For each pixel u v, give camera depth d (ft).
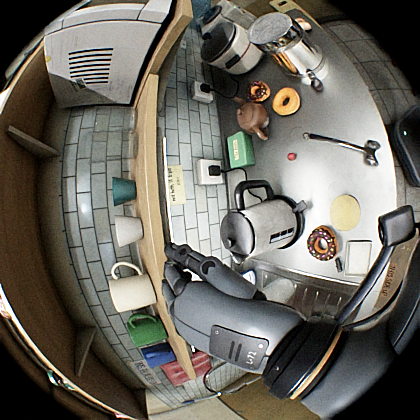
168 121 1.540
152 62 0.615
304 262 1.333
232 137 1.771
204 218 1.820
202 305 0.303
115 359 1.090
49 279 0.792
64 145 0.950
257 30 0.589
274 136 1.478
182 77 1.592
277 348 0.189
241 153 1.692
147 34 0.423
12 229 0.395
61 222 0.983
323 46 0.529
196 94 1.586
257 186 1.303
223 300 0.297
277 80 1.217
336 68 0.587
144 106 0.715
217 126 1.913
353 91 0.573
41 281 0.640
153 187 0.727
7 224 0.341
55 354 0.302
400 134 0.708
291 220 1.260
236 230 1.149
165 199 0.848
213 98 1.876
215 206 1.904
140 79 0.973
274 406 1.093
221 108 1.896
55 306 0.708
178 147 1.622
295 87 1.076
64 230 0.999
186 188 1.689
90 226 1.152
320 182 1.137
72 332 0.767
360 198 0.813
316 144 1.096
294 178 1.372
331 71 0.654
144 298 0.888
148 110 0.685
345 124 0.788
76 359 0.498
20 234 0.491
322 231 1.072
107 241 1.241
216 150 1.905
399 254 1.223
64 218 1.002
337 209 0.851
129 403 0.587
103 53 0.448
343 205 0.805
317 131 1.051
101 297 1.159
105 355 1.030
